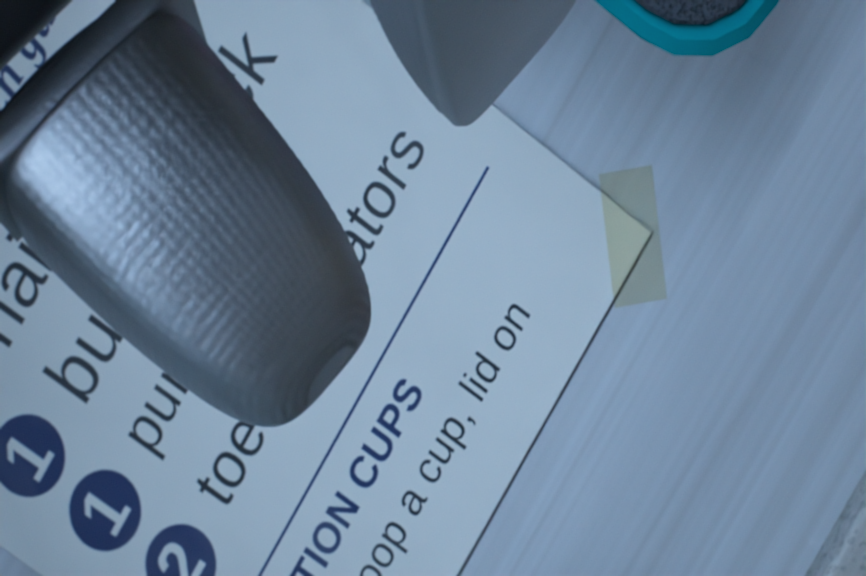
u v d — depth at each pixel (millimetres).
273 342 121
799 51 380
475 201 374
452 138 371
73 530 372
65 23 358
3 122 119
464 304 376
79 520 372
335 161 369
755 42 379
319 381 126
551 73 374
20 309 365
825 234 386
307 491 377
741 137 381
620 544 390
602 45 375
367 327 129
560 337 380
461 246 375
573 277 378
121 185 118
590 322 380
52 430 369
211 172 120
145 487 373
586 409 385
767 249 385
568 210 376
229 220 120
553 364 380
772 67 380
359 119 368
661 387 386
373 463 378
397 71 368
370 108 368
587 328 380
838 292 388
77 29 359
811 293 388
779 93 381
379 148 370
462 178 373
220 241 119
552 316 379
